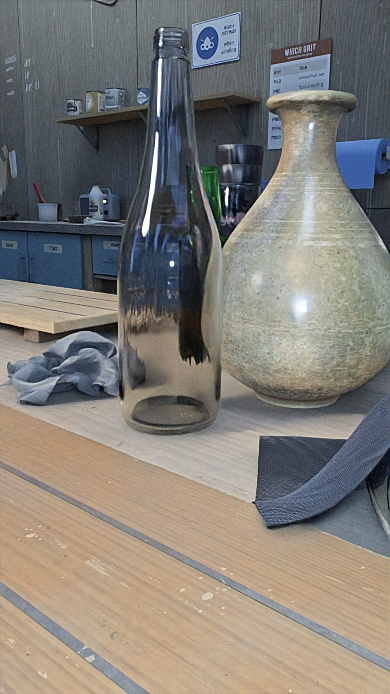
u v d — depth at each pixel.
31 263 2.987
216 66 2.833
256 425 0.503
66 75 3.578
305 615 0.209
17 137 4.020
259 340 0.493
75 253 2.733
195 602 0.215
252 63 2.697
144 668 0.184
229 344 0.516
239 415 0.528
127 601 0.215
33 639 0.196
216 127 2.888
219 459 0.433
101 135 3.453
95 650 0.191
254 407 0.550
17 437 0.369
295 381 0.503
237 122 2.716
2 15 3.914
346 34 2.386
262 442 0.428
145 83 3.157
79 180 3.651
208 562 0.240
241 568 0.236
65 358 0.622
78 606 0.212
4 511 0.278
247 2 2.667
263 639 0.197
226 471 0.413
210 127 2.913
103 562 0.239
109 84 3.342
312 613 0.210
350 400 0.576
